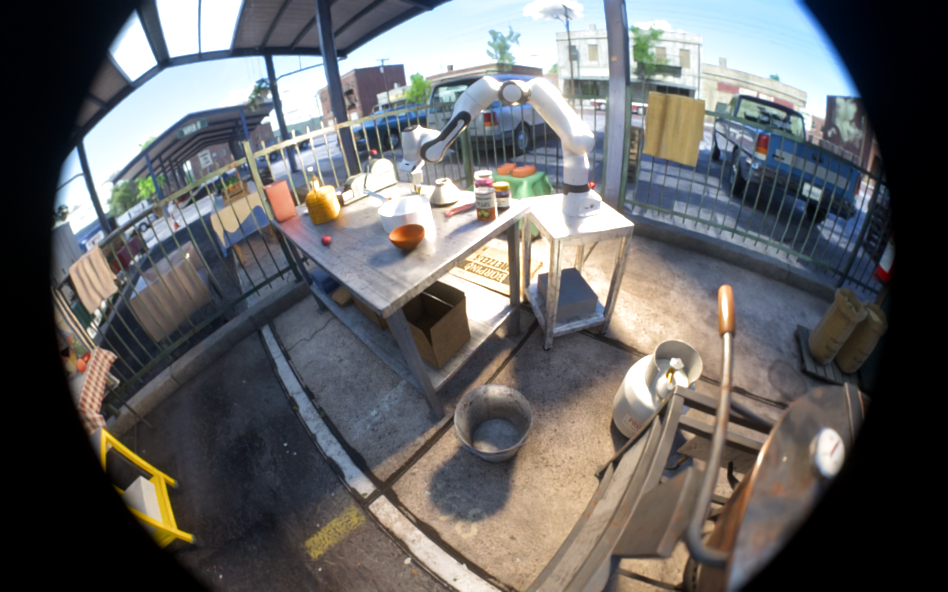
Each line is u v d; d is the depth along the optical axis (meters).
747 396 0.859
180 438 0.853
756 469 0.138
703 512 0.137
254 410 1.141
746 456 0.363
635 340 1.354
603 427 0.991
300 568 0.488
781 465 0.119
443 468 0.938
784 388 0.773
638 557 0.169
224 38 4.032
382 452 1.004
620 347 1.340
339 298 1.524
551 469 0.883
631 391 0.827
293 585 0.409
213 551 0.384
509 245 1.197
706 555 0.095
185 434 0.890
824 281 1.084
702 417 0.876
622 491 0.421
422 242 0.917
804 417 0.143
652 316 1.472
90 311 0.528
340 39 6.857
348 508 0.768
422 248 0.883
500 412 1.075
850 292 0.558
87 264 0.508
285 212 1.362
